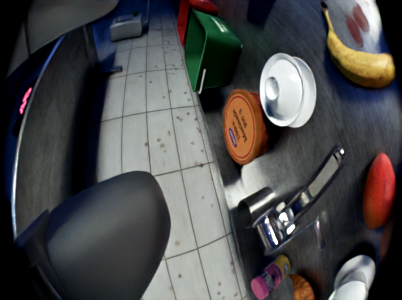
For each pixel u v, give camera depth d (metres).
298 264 0.200
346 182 0.112
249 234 0.361
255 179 0.365
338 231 0.115
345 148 0.116
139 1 0.961
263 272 0.248
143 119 0.446
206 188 0.411
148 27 0.722
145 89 0.501
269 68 0.206
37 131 0.106
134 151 0.393
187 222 0.355
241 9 0.304
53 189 0.154
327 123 0.150
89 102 0.405
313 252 0.165
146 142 0.417
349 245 0.081
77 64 0.283
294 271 0.207
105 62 0.511
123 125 0.415
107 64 0.508
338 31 0.085
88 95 0.400
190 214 0.367
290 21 0.176
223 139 0.475
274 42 0.232
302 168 0.212
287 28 0.189
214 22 0.329
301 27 0.157
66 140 0.241
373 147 0.057
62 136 0.220
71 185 0.245
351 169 0.103
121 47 0.581
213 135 0.470
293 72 0.154
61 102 0.210
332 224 0.132
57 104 0.190
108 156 0.359
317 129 0.172
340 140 0.126
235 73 0.398
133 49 0.592
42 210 0.095
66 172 0.227
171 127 0.463
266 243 0.217
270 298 0.274
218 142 0.464
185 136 0.464
